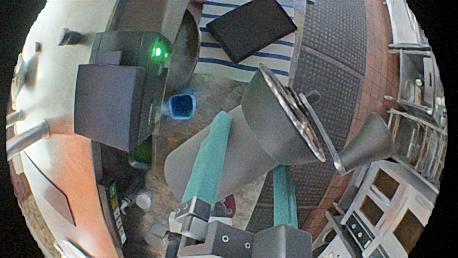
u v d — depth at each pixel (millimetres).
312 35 1313
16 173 683
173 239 450
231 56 500
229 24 473
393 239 627
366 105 1491
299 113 157
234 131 167
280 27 476
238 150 165
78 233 451
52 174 371
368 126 78
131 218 678
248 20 469
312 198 1751
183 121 567
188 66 471
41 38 236
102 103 238
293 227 82
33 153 349
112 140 255
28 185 950
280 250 67
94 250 479
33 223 800
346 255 1055
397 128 1242
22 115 298
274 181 182
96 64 221
